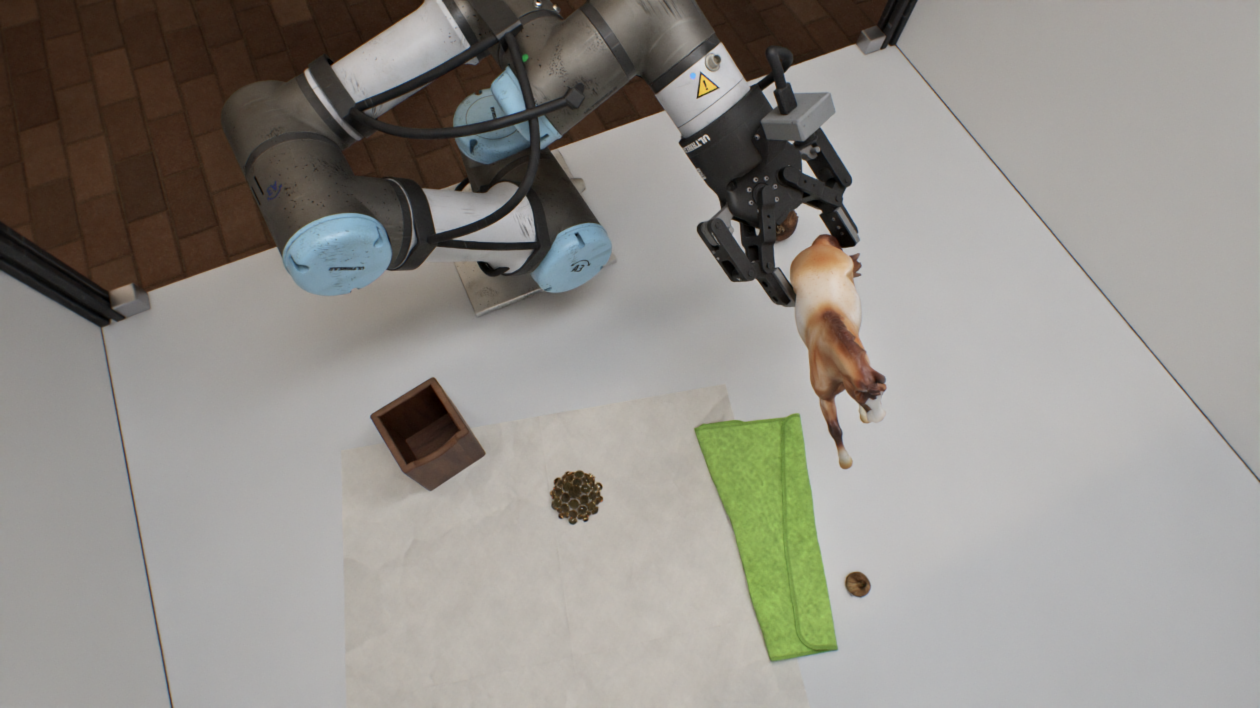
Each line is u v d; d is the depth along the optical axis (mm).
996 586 718
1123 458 781
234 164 1743
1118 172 787
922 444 779
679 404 787
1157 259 785
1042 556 733
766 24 2022
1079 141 817
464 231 499
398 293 831
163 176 1721
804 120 428
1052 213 893
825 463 765
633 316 831
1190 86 681
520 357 803
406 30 506
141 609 661
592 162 923
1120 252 825
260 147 484
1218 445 792
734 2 2052
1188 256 750
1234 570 735
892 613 703
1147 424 799
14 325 653
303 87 500
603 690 664
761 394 796
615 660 675
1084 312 858
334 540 711
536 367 799
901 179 932
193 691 650
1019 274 877
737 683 671
